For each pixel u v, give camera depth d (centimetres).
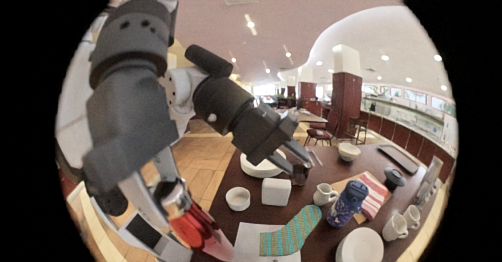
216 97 14.6
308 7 75.4
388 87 316.6
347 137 259.0
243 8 91.8
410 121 185.7
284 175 47.7
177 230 7.9
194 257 15.4
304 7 77.7
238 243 21.4
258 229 25.6
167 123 9.2
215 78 14.8
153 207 5.4
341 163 51.5
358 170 43.6
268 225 26.7
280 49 268.3
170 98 14.3
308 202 33.0
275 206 33.1
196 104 15.4
